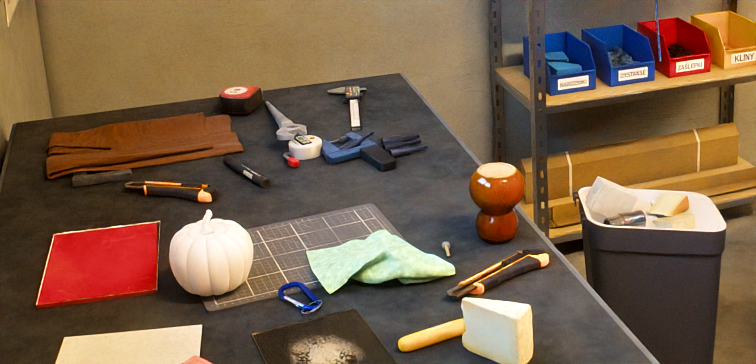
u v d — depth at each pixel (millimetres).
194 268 1340
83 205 1651
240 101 2034
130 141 1902
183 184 1694
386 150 1869
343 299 1388
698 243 2541
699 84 3398
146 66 3085
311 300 1376
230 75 3194
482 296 1398
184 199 1680
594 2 3628
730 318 3060
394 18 3360
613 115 3766
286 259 1486
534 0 3096
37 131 1961
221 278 1353
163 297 1382
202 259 1341
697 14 3803
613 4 3659
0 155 1933
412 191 1717
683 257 2556
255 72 3223
